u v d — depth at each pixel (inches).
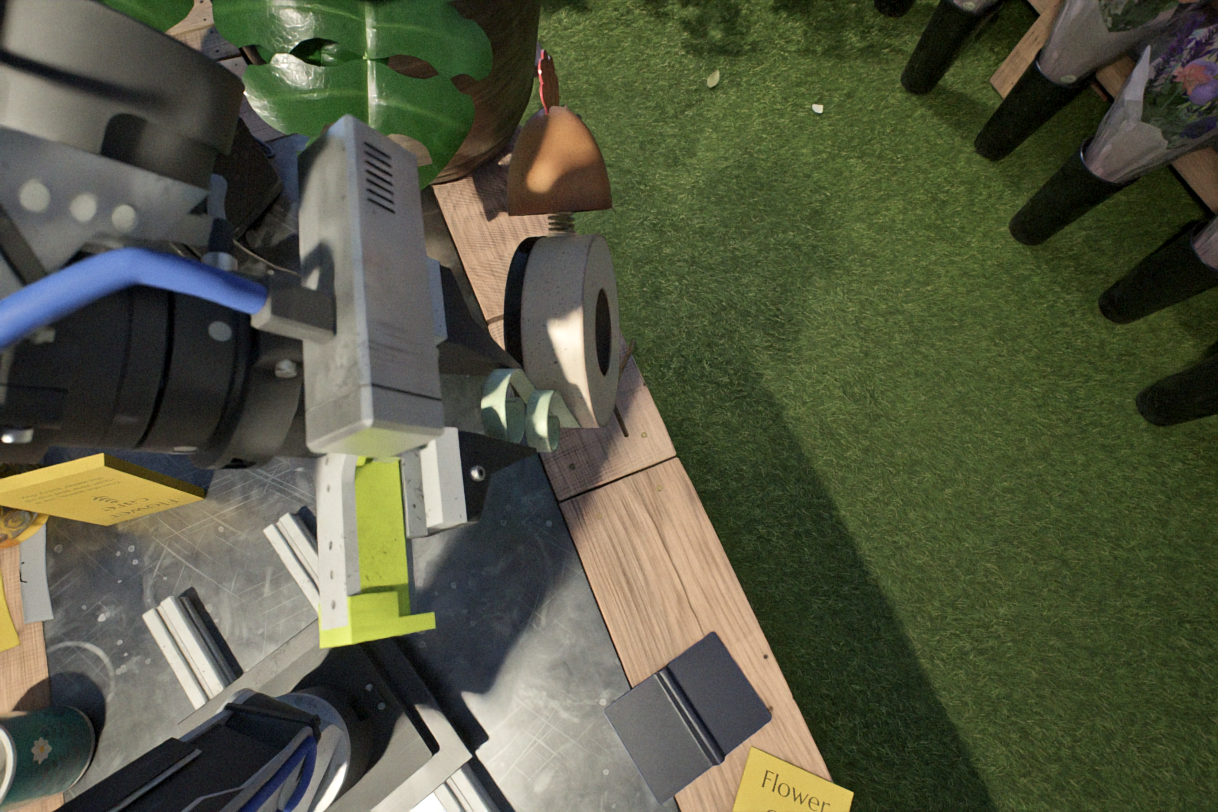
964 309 70.22
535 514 25.54
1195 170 64.26
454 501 9.08
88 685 23.04
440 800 21.05
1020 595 59.67
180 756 13.73
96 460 19.90
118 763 22.23
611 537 25.30
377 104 17.61
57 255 5.06
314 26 16.26
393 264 6.35
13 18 5.05
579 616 24.26
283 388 7.32
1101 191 62.28
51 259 5.02
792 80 81.05
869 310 69.77
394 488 8.90
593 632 24.08
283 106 17.12
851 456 63.72
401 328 6.17
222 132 6.47
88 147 5.46
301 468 9.24
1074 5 59.24
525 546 25.10
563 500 26.14
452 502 9.04
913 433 65.01
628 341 67.37
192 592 24.21
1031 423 65.73
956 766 54.58
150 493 23.12
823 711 56.09
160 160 6.00
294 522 24.04
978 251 72.31
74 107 5.33
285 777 13.81
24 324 4.37
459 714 23.01
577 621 24.20
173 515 25.18
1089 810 53.99
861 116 78.78
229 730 15.45
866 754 55.02
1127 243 73.83
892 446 64.64
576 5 84.58
